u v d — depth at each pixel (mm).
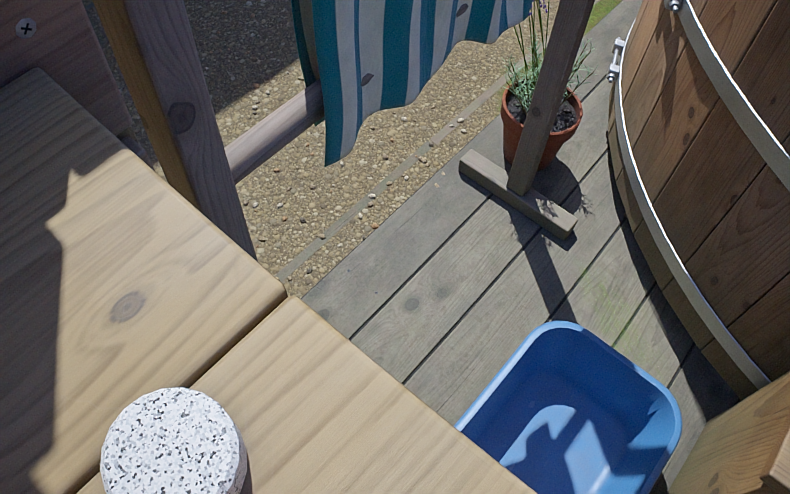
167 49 312
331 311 1125
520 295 1155
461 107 1431
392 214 1250
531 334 960
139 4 281
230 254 170
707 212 938
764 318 877
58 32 217
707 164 917
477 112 1424
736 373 982
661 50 1041
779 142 755
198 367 152
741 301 912
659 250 1099
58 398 144
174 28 307
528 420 1018
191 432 129
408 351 1086
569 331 971
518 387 1040
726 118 852
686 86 949
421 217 1247
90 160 187
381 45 489
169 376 149
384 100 547
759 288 866
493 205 1270
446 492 136
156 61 311
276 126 461
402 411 147
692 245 994
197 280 165
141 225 174
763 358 910
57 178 183
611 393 994
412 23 484
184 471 124
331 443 142
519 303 1146
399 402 148
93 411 143
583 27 884
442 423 146
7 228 172
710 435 948
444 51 572
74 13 218
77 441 139
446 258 1195
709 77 873
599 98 1463
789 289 812
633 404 971
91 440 139
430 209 1259
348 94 465
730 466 770
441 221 1244
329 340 157
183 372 150
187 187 405
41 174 183
